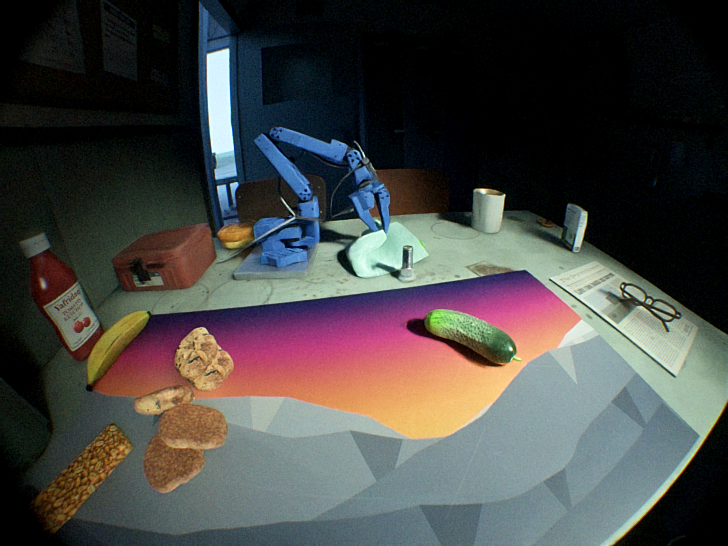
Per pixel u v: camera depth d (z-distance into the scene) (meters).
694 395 0.138
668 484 0.086
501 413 0.205
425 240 0.582
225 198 5.159
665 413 0.137
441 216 0.735
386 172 0.997
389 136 1.761
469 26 1.687
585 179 1.792
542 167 2.350
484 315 0.340
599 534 0.080
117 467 0.126
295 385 0.253
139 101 0.472
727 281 0.637
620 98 1.346
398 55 1.467
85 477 0.098
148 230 0.623
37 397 0.155
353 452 0.187
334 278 0.451
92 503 0.090
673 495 0.333
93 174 0.359
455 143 1.853
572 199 2.021
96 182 0.374
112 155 0.418
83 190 0.333
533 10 1.302
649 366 0.198
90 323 0.256
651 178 1.364
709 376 0.147
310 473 0.167
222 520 0.116
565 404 0.195
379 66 1.495
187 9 0.572
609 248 1.648
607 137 1.745
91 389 0.176
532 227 0.660
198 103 0.897
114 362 0.244
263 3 1.339
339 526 0.126
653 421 0.136
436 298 0.382
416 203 1.063
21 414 0.099
